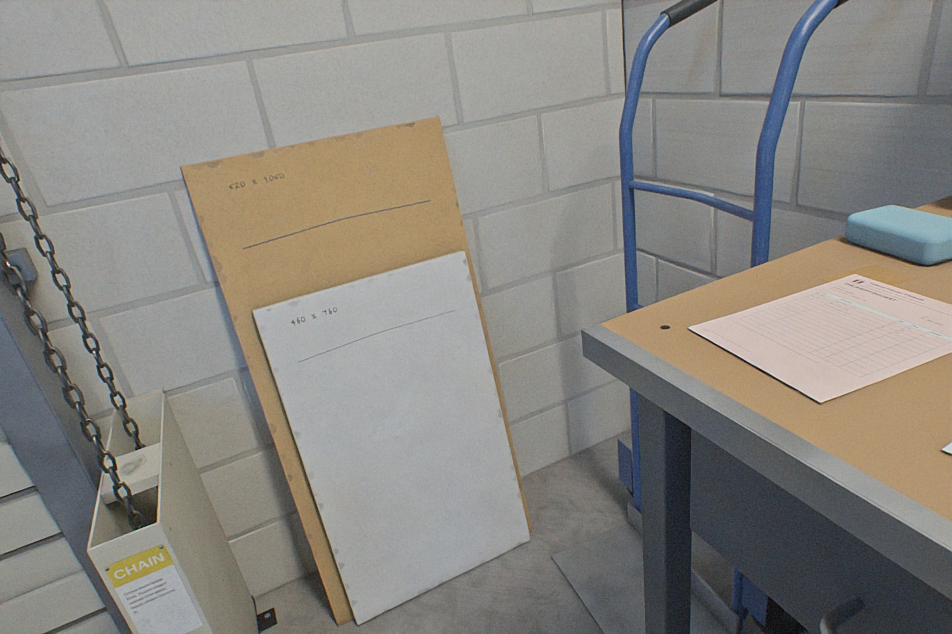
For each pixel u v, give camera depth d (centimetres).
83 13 96.9
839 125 101.4
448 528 141.9
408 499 136.4
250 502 138.5
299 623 139.7
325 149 119.4
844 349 48.8
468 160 135.0
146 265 112.9
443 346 134.1
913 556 32.6
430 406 135.0
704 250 139.5
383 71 120.5
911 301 54.6
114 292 111.9
